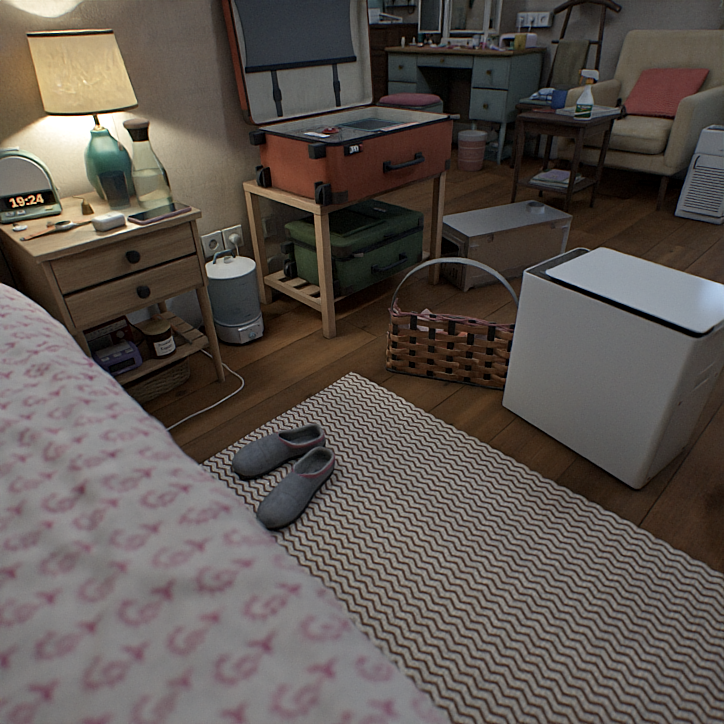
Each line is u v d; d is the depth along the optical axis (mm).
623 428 1235
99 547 534
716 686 905
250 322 1866
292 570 538
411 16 4461
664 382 1109
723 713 871
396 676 478
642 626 996
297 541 1177
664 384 1111
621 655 953
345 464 1375
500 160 3955
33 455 652
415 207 3168
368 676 451
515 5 3819
